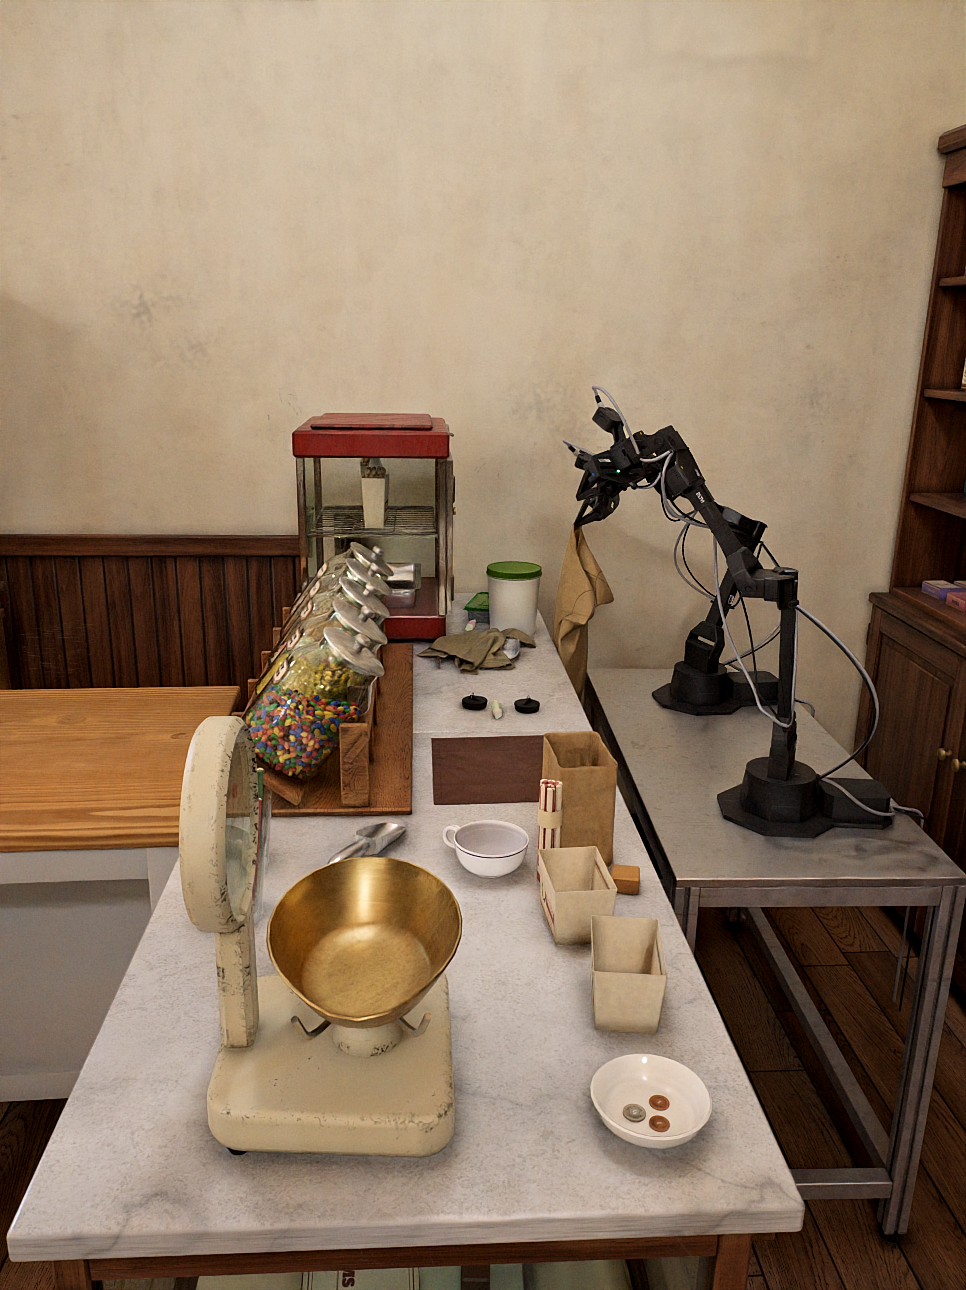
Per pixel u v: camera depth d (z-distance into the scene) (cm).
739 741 217.9
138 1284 176.0
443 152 252.1
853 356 272.7
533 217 257.8
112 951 185.8
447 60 246.2
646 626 291.7
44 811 150.7
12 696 197.6
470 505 278.5
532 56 247.0
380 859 103.8
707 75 250.5
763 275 265.2
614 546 284.2
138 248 254.5
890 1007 252.3
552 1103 95.1
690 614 291.5
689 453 177.1
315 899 100.4
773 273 265.2
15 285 255.4
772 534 285.9
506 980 113.2
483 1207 83.7
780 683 177.5
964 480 280.5
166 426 267.6
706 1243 87.6
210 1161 87.9
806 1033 225.9
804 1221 190.6
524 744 178.4
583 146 253.6
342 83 246.3
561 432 274.1
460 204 255.9
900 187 260.8
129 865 148.5
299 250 256.8
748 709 236.9
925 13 249.3
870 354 272.8
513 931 122.5
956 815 246.4
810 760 208.6
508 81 248.3
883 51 251.3
